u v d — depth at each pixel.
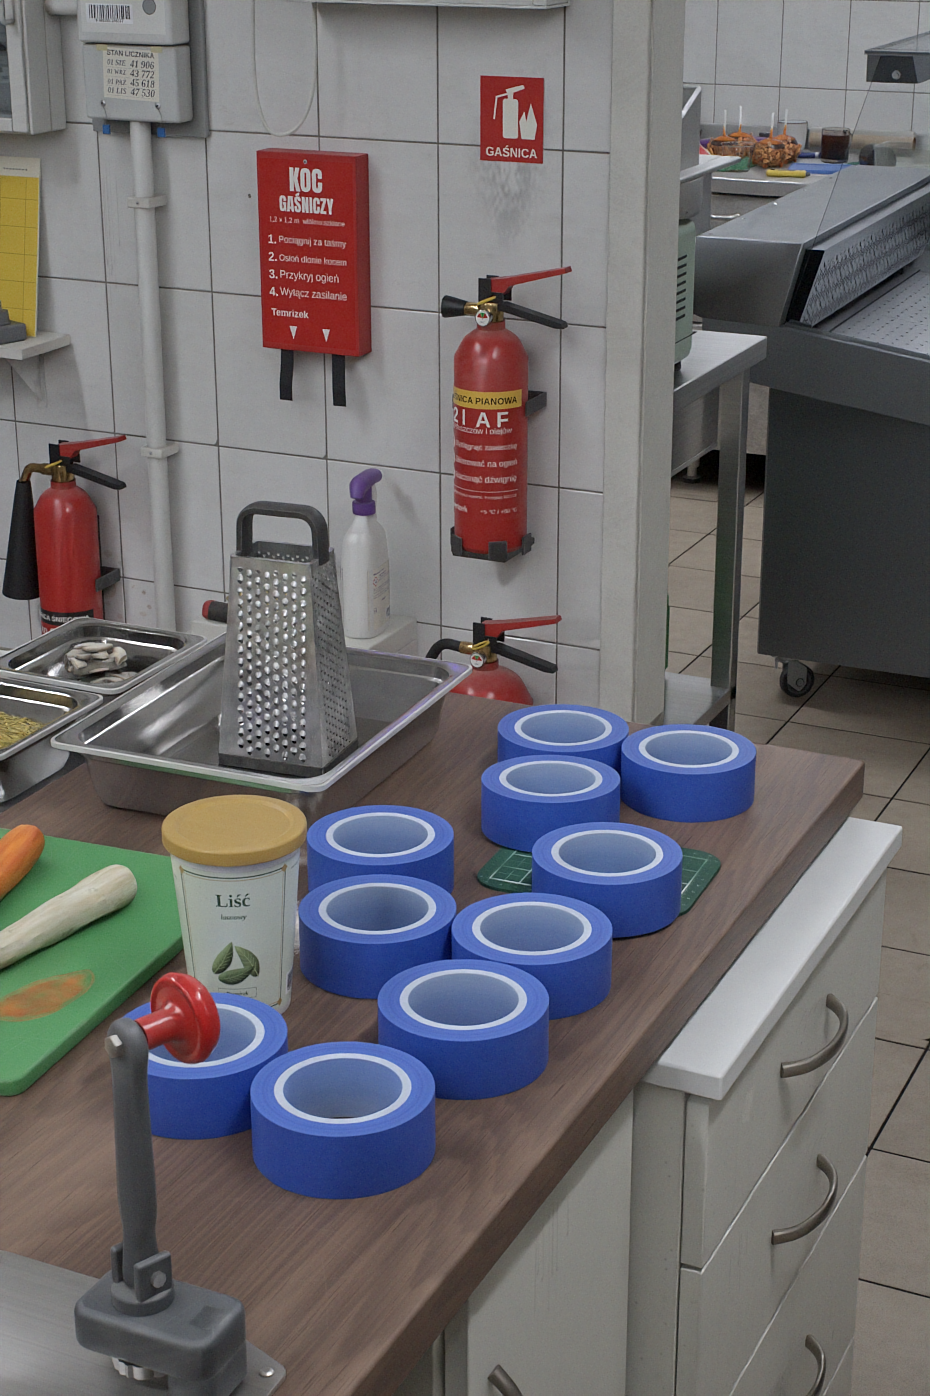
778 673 4.978
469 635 3.564
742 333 4.394
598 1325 1.671
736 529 4.147
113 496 3.776
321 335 3.456
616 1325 1.711
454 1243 1.358
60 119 3.563
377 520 3.569
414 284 3.408
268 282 3.466
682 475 6.548
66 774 2.047
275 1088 1.440
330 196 3.373
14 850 1.791
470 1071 1.505
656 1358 1.750
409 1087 1.441
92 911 1.715
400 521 3.552
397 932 1.646
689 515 6.157
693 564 5.735
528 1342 1.536
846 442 4.554
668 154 3.243
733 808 1.952
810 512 4.634
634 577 3.394
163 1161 1.443
